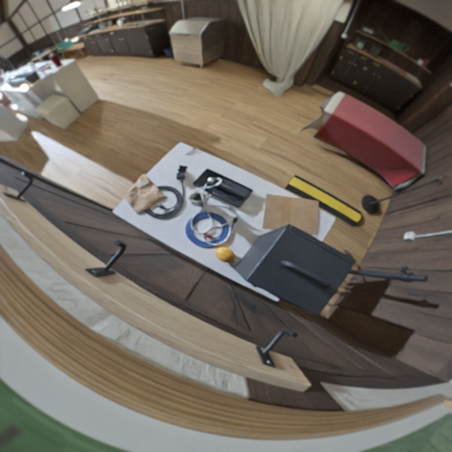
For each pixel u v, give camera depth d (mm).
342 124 1444
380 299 1099
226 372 159
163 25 1582
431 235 970
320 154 1857
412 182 1459
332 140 1711
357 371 284
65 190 861
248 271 557
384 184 1800
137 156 1842
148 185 984
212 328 234
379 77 1554
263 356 199
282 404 116
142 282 323
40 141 1928
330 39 1128
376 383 214
